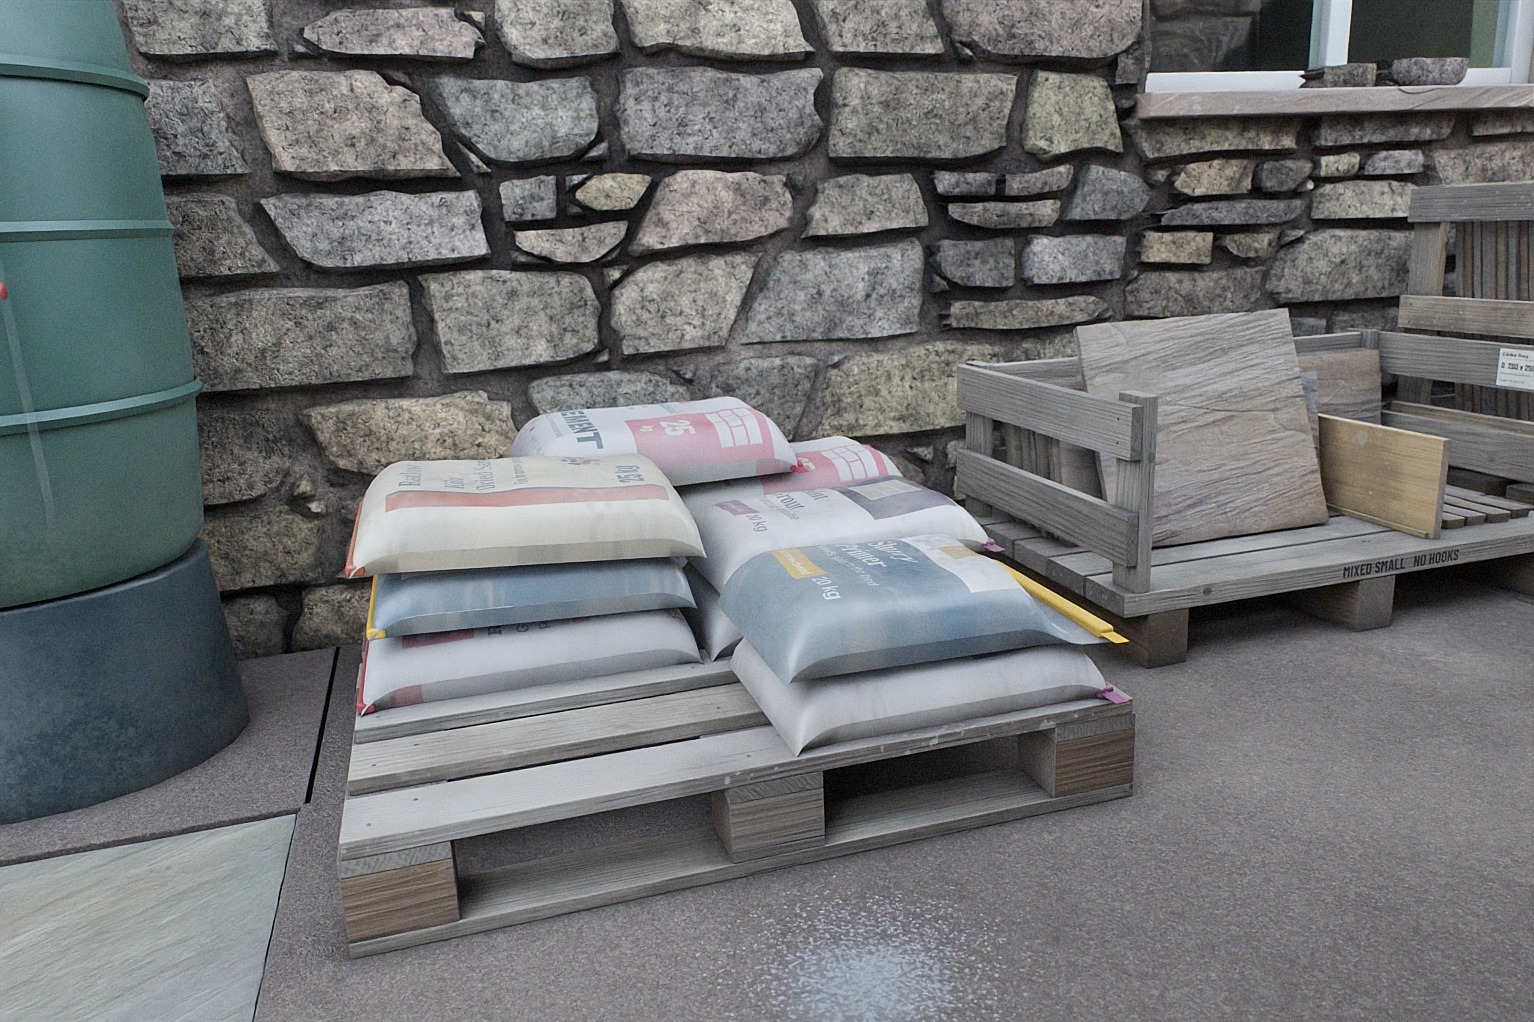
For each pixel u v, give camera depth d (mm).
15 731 1565
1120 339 2153
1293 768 1573
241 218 2019
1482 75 2847
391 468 1670
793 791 1363
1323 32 2708
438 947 1263
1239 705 1775
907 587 1422
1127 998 1134
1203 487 2158
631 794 1301
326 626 2208
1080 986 1154
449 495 1536
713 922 1285
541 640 1596
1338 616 2082
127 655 1634
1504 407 2516
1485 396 2568
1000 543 2274
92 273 1511
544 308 2182
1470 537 2110
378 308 2091
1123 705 1478
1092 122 2436
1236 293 2637
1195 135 2504
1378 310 2798
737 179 2234
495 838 1483
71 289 1489
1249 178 2568
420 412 2153
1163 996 1134
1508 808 1450
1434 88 2613
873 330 2401
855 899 1316
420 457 2180
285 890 1389
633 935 1268
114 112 1546
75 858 1492
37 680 1566
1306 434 2237
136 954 1279
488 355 2185
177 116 1936
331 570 2209
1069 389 1993
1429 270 2599
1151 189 2546
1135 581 1880
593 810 1291
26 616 1549
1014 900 1301
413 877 1247
